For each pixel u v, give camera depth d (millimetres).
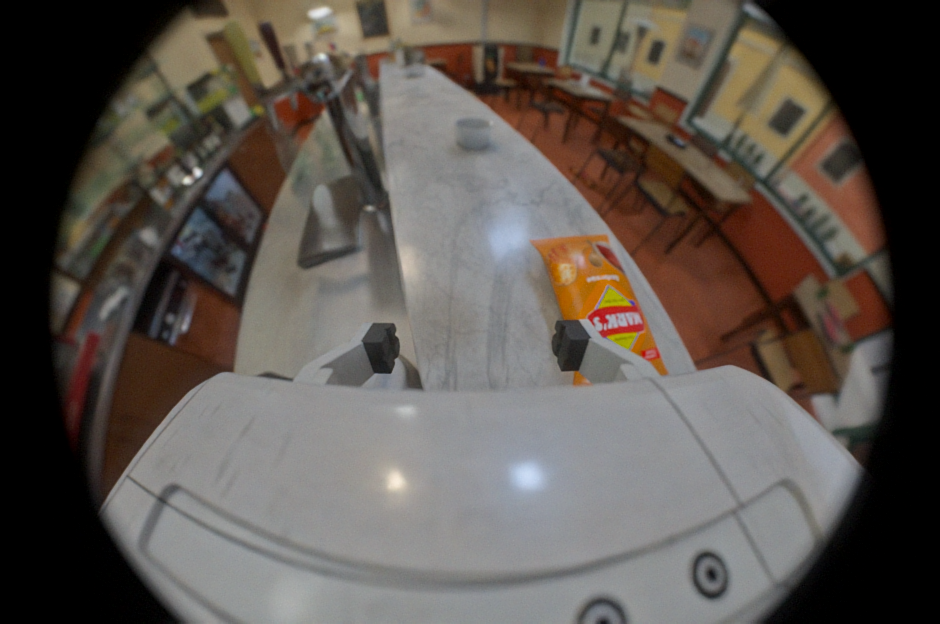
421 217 309
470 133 368
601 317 191
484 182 348
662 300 1522
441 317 240
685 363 214
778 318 1400
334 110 349
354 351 82
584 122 3163
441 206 319
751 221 1486
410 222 305
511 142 423
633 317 190
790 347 625
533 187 344
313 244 533
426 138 434
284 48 178
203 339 959
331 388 53
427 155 395
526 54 3318
